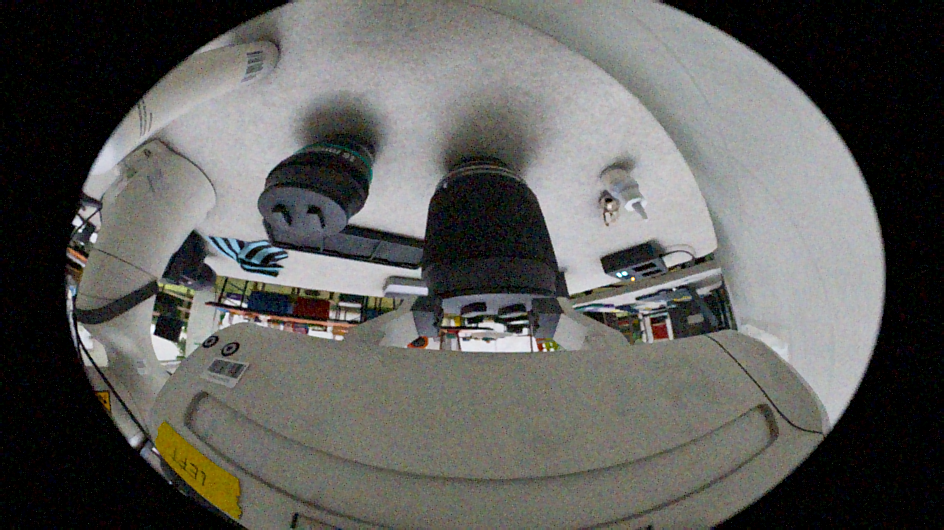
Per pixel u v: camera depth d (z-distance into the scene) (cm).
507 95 9.5
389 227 27.1
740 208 22.3
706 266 50.9
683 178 15.6
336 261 37.1
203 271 24.2
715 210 44.6
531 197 13.6
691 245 32.2
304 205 10.1
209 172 10.1
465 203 11.9
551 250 12.0
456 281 10.4
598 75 6.5
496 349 665.2
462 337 586.1
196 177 9.0
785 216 8.4
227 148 8.5
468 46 5.1
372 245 30.6
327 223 12.3
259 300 201.3
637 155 14.0
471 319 598.3
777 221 10.8
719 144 12.8
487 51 5.6
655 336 605.9
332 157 9.6
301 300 233.8
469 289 10.2
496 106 10.6
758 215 16.1
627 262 34.6
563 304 8.8
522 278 10.2
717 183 26.1
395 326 7.9
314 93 7.0
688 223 24.6
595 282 57.0
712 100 5.6
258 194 16.2
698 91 5.9
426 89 8.8
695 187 16.5
